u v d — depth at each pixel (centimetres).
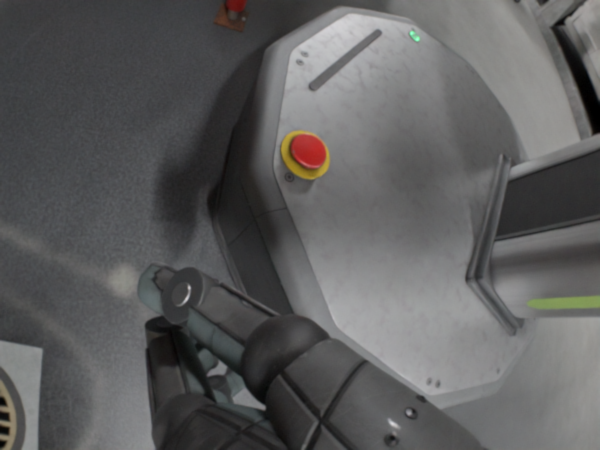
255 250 27.0
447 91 37.0
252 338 7.0
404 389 5.6
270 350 6.6
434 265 29.1
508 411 72.2
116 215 39.4
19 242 32.5
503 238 30.8
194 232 44.2
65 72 38.0
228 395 15.0
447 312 28.9
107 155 39.9
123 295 38.2
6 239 31.7
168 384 7.5
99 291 36.8
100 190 38.8
